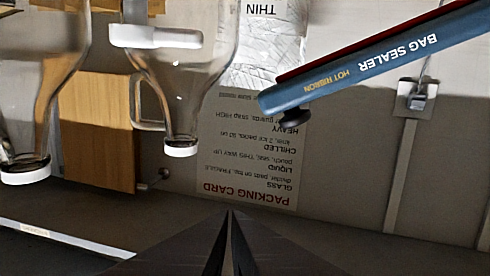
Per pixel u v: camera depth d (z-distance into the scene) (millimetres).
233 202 880
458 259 694
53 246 1104
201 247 63
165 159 905
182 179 906
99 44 868
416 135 710
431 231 755
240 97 793
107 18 841
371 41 434
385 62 420
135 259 55
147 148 912
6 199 812
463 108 670
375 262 668
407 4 650
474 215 719
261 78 603
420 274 639
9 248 1075
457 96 668
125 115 765
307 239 735
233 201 880
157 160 913
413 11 650
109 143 798
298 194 822
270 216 825
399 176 727
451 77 662
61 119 822
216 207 852
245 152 828
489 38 626
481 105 660
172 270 51
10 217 736
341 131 752
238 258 78
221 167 858
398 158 718
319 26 707
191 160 882
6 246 1083
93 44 873
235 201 878
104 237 690
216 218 84
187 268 53
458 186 713
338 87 448
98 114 784
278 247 64
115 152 801
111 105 768
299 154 790
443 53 655
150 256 56
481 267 671
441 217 740
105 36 857
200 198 895
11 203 796
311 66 464
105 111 776
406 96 687
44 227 708
